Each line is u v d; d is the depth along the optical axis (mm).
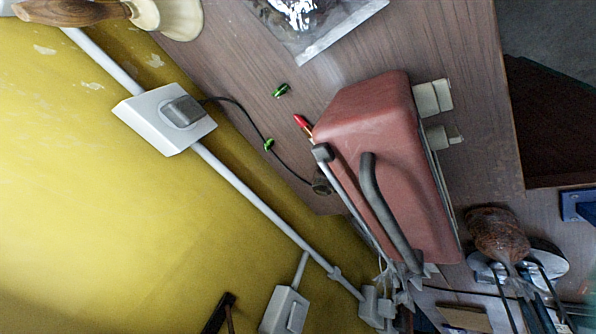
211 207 322
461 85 252
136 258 237
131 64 291
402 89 189
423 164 181
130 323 218
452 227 229
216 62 318
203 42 303
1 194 180
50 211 198
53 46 233
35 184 196
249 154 413
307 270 447
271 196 427
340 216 622
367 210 238
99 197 227
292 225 450
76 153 223
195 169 319
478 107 263
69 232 203
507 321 743
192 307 265
